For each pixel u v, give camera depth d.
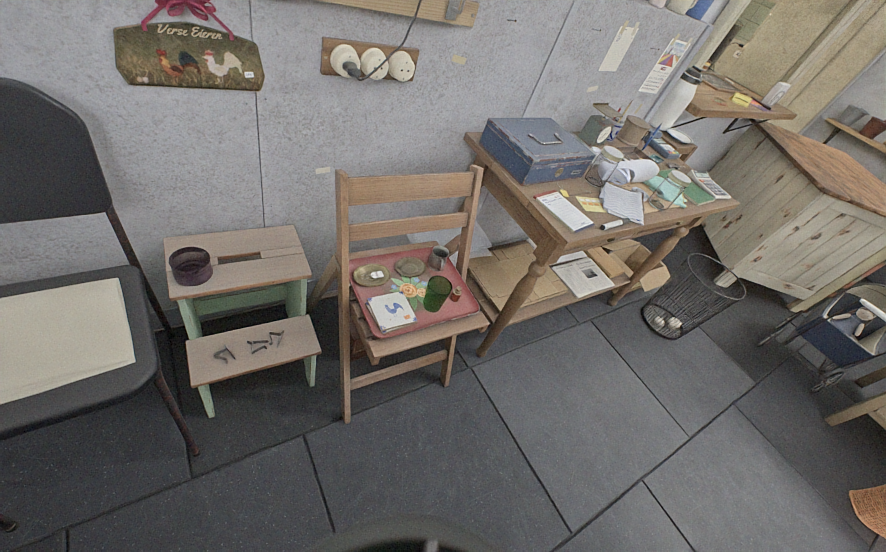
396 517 0.317
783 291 2.530
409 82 1.109
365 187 0.953
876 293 2.108
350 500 1.164
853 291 2.165
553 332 1.869
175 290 0.969
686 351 2.051
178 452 1.123
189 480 1.093
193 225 1.115
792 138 2.586
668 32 1.480
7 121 0.688
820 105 3.257
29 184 0.757
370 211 1.419
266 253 1.128
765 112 2.241
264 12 0.824
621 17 1.312
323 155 1.150
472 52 1.136
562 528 1.281
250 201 1.147
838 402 2.123
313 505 1.129
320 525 1.102
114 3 0.706
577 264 1.938
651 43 1.480
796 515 1.568
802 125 3.374
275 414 1.266
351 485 1.191
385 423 1.348
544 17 1.166
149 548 0.972
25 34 0.681
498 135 1.215
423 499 1.222
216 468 1.130
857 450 1.915
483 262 1.722
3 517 0.886
